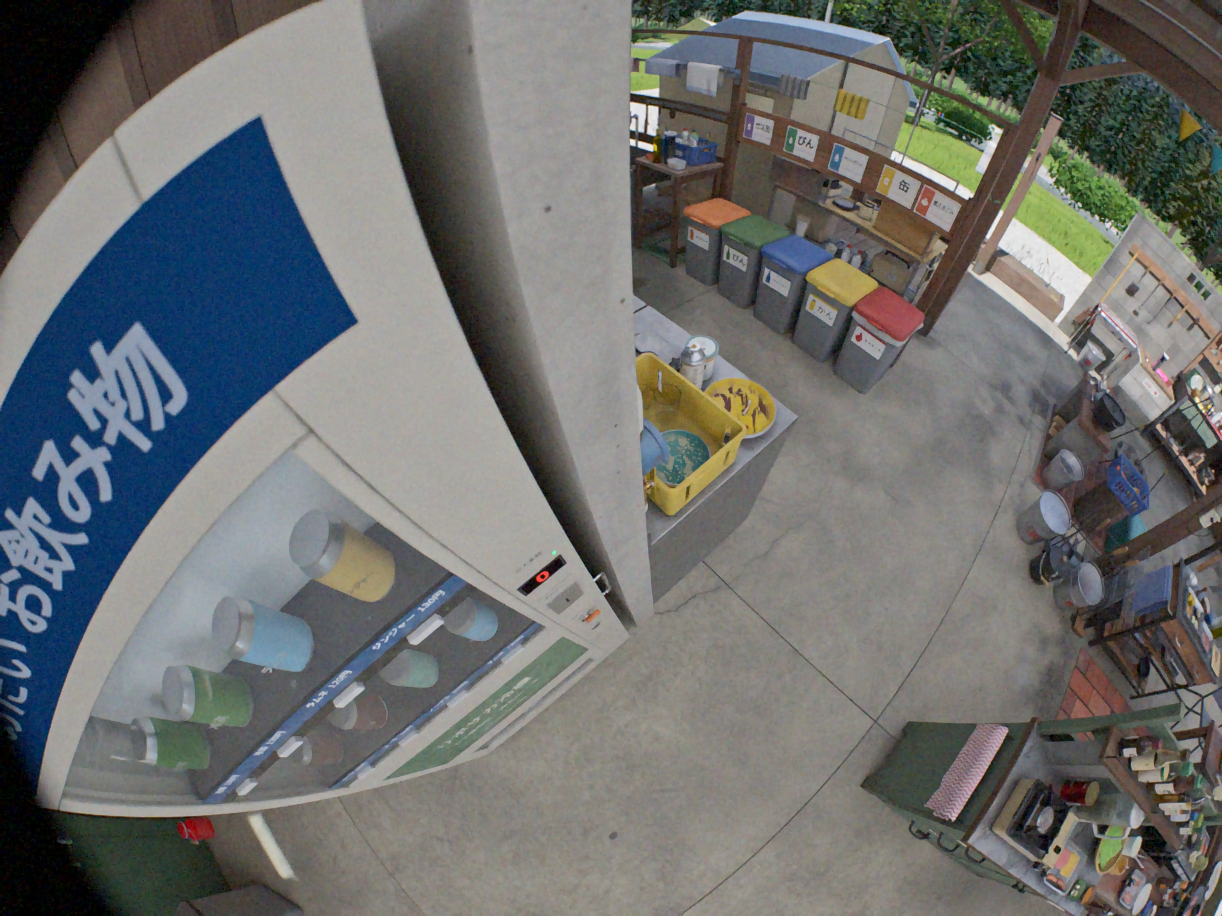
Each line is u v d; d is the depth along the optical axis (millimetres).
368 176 111
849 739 1448
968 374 2650
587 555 1142
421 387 216
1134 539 1562
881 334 1990
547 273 252
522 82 137
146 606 89
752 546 1874
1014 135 1069
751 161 2760
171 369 77
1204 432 1937
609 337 349
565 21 119
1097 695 1462
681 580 1772
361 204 117
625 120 197
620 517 666
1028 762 727
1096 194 8212
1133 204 16080
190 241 59
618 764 1359
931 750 1159
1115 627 1562
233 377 110
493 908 927
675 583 1622
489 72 121
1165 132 18681
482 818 1157
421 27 110
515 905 956
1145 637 1279
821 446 2185
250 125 51
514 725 1234
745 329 2613
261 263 94
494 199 190
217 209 62
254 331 109
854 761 1397
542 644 766
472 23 93
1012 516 2056
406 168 289
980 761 819
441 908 866
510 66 125
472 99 135
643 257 2987
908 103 2931
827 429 2248
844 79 2162
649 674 1559
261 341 115
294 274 112
